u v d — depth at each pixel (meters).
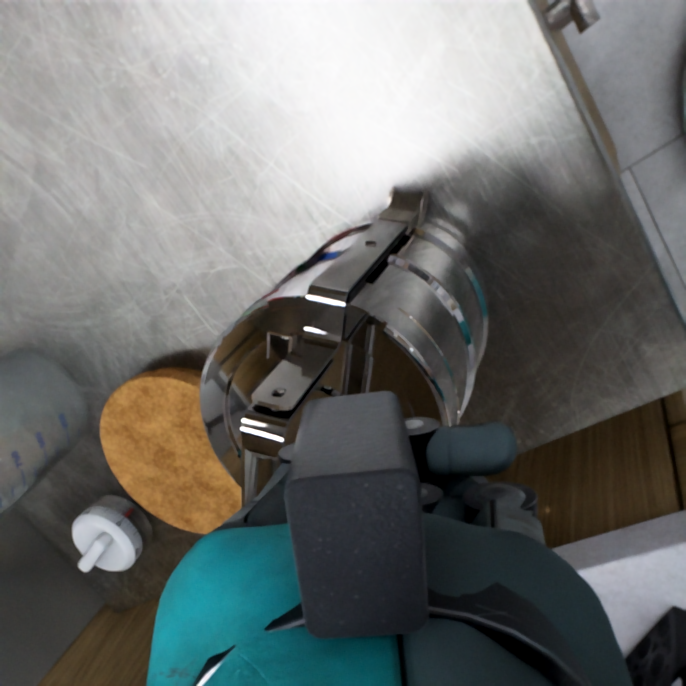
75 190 0.439
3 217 0.472
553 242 0.355
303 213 0.394
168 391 0.473
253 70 0.357
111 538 0.578
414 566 0.069
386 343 0.257
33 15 0.381
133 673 0.727
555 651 0.082
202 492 0.523
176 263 0.444
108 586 0.708
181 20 0.355
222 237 0.421
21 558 0.669
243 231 0.414
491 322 0.392
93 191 0.435
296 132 0.368
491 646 0.079
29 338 0.534
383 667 0.075
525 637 0.080
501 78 0.320
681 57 0.970
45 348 0.534
